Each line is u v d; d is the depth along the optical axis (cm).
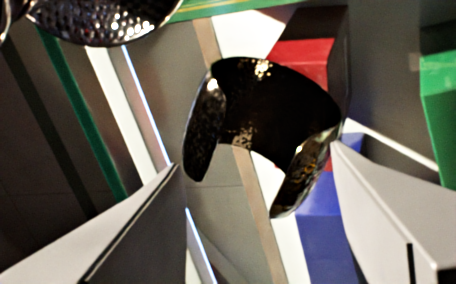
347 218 12.9
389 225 8.5
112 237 9.8
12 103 150.3
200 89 19.7
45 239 182.2
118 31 22.7
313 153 18.6
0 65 143.6
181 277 13.3
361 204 10.7
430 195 9.2
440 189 9.4
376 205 9.3
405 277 8.0
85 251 9.3
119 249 9.6
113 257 9.3
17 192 172.5
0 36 14.1
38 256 9.5
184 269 13.7
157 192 12.4
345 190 12.5
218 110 18.9
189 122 20.5
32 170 163.9
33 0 16.0
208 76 19.3
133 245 10.4
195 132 20.1
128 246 10.1
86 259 9.0
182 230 14.0
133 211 11.1
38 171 163.3
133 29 22.3
